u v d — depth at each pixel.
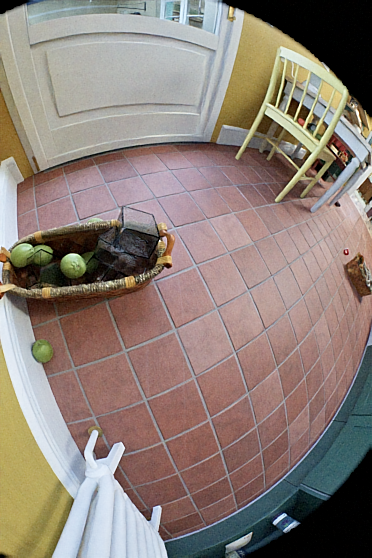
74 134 0.618
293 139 0.796
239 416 0.400
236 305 0.521
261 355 0.463
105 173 0.708
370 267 0.620
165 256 0.389
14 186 0.667
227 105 0.577
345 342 0.436
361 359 0.364
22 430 0.248
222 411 0.414
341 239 0.676
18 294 0.385
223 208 0.653
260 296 0.529
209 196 0.672
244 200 0.680
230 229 0.618
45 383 0.425
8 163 0.585
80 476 0.283
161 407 0.426
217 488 0.293
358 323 0.455
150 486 0.323
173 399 0.434
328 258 0.602
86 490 0.191
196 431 0.395
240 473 0.307
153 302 0.526
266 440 0.349
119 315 0.513
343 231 0.713
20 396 0.301
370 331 0.413
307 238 0.633
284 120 0.376
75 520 0.099
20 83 0.281
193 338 0.490
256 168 0.797
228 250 0.586
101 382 0.451
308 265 0.578
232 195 0.685
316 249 0.614
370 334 0.394
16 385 0.309
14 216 0.609
